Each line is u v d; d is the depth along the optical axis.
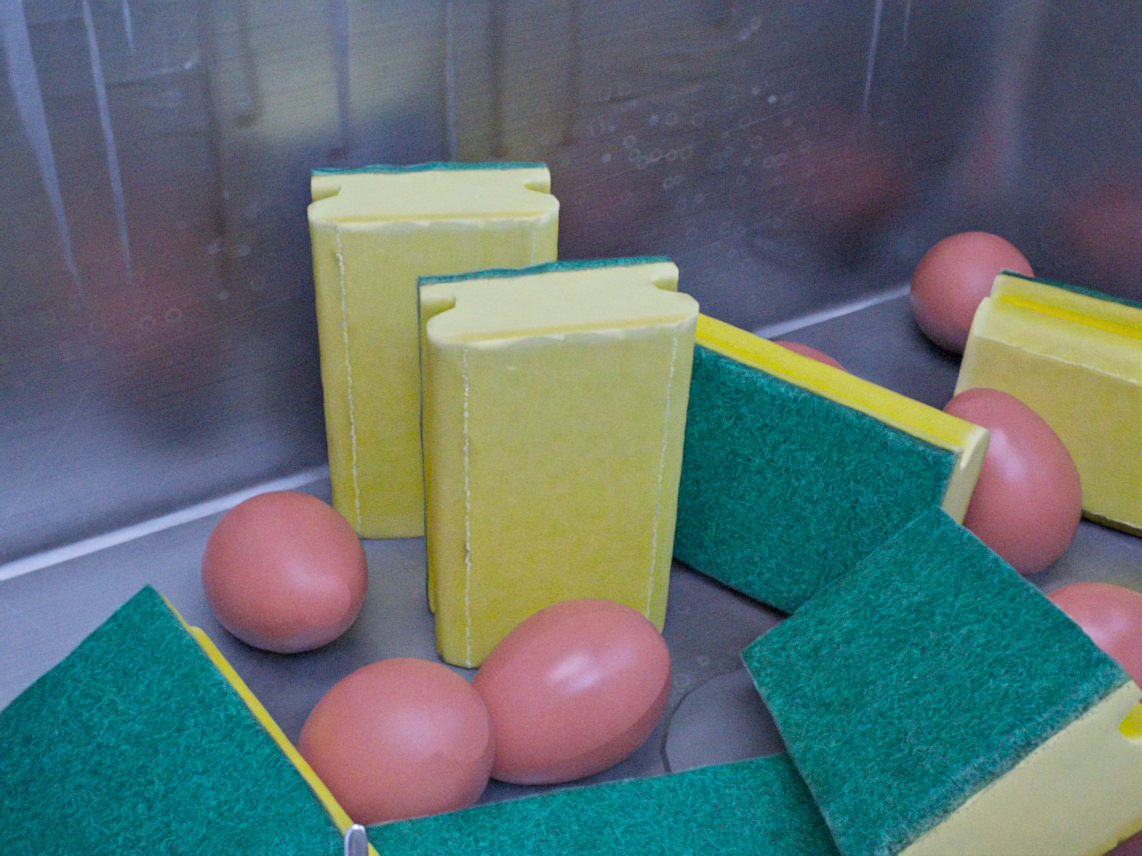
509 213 0.536
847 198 0.728
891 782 0.412
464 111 0.588
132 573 0.599
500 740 0.498
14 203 0.515
